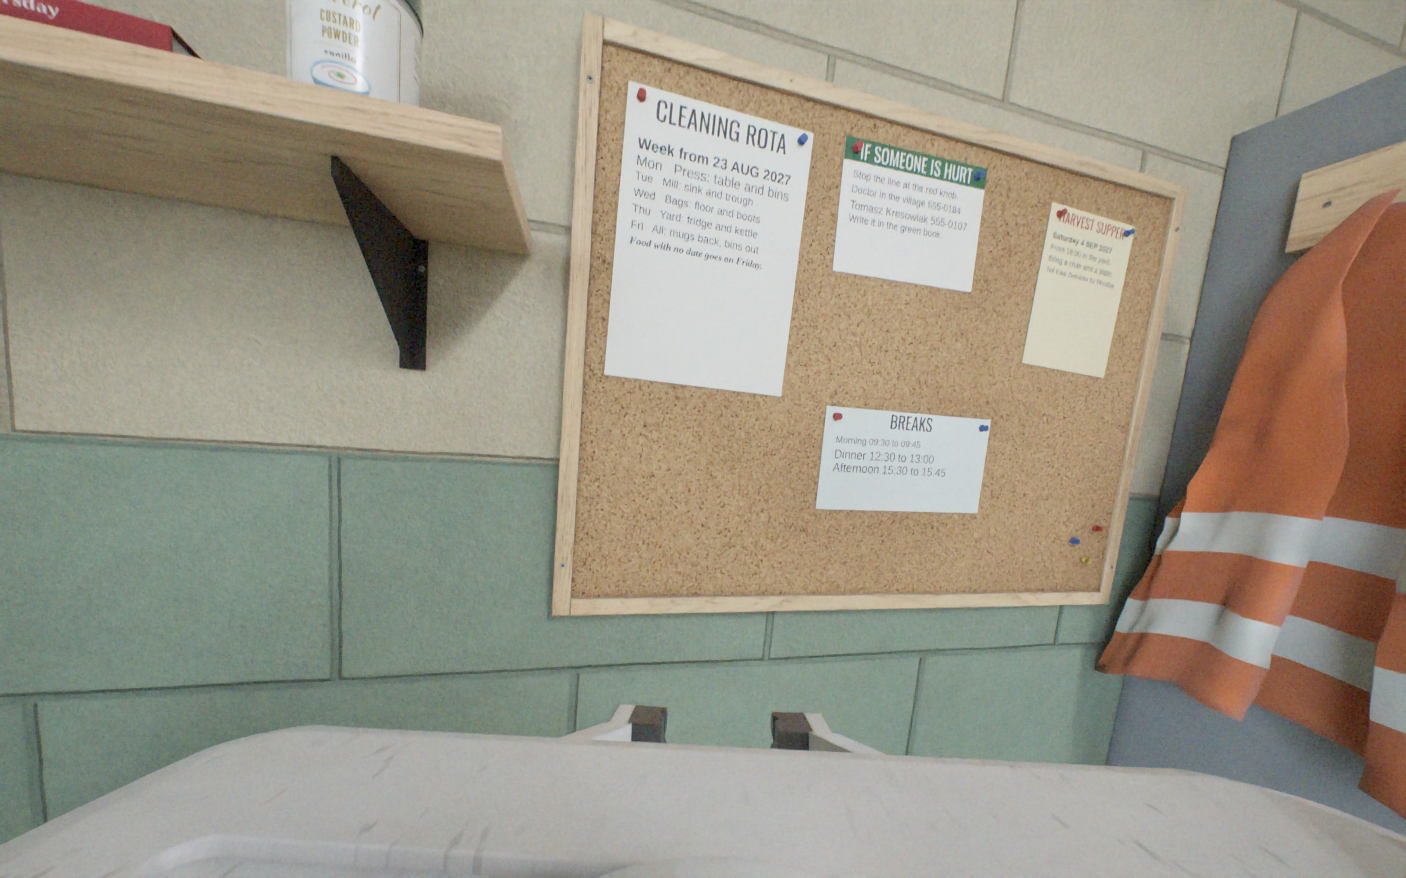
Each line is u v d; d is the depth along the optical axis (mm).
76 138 316
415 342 473
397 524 495
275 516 467
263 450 458
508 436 510
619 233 492
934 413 615
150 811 68
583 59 459
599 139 477
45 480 421
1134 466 704
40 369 411
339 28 315
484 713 543
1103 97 634
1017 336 630
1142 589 695
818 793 77
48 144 328
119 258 414
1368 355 530
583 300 488
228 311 437
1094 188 629
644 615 574
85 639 444
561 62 476
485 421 503
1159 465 749
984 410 633
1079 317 649
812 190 537
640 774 82
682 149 496
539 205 488
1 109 287
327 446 471
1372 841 64
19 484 417
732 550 572
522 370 505
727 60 491
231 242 431
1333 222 581
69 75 248
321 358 460
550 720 563
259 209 419
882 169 552
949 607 685
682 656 593
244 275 437
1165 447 747
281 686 489
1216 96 680
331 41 315
